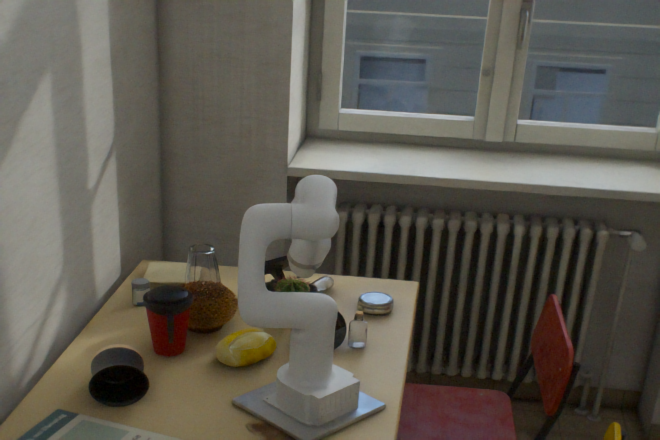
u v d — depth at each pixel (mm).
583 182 2715
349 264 3117
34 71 1905
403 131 2995
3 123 1799
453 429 2340
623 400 3195
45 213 2038
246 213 1848
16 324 1958
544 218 2958
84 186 2241
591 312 2926
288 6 2575
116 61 2356
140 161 2629
